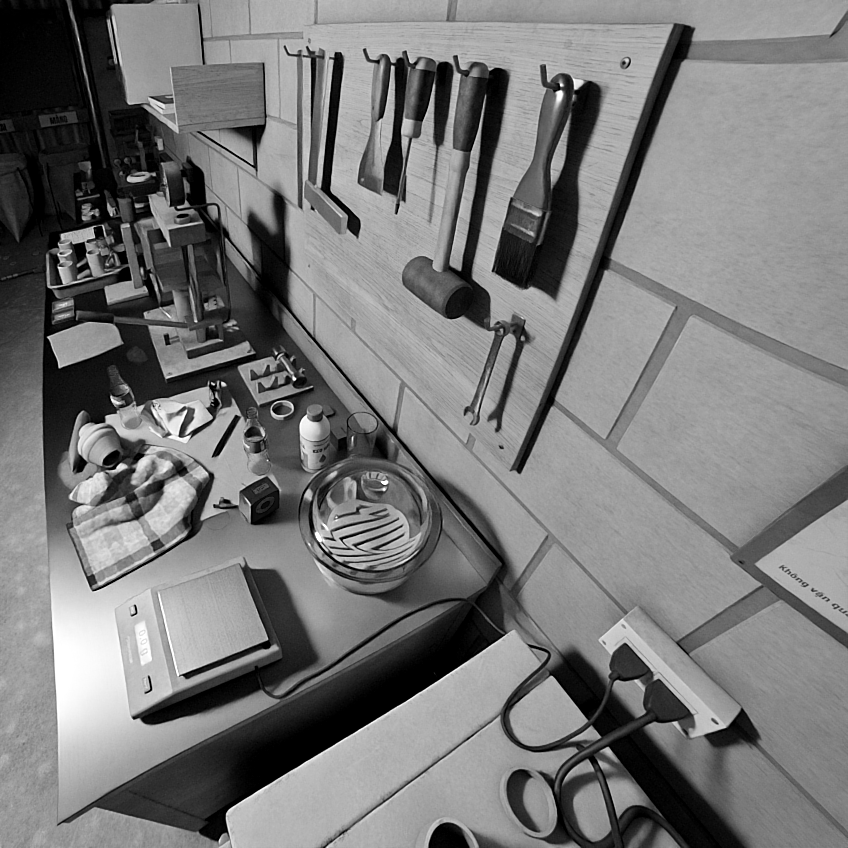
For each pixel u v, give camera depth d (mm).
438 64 549
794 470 336
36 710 1180
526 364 571
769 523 361
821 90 273
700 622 439
